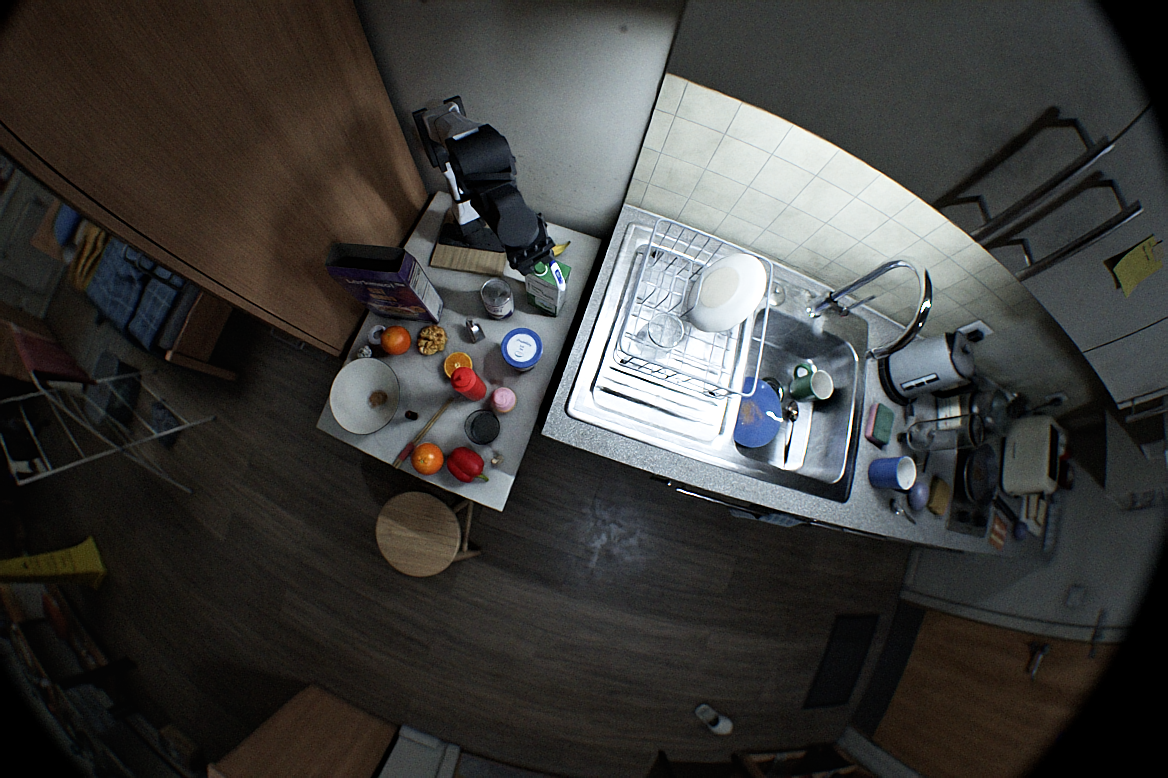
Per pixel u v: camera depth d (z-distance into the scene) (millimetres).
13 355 1046
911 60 152
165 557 1250
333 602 1311
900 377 713
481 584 1389
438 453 799
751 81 238
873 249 651
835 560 1436
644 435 715
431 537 1047
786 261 826
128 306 1078
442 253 988
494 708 1206
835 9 153
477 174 439
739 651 1308
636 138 681
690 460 706
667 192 782
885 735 848
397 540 1037
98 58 153
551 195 958
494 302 854
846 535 1474
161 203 338
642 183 785
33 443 1182
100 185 235
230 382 1577
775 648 1306
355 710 1120
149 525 1289
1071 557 465
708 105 539
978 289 556
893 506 674
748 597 1392
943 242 524
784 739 1121
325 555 1375
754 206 712
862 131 227
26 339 595
